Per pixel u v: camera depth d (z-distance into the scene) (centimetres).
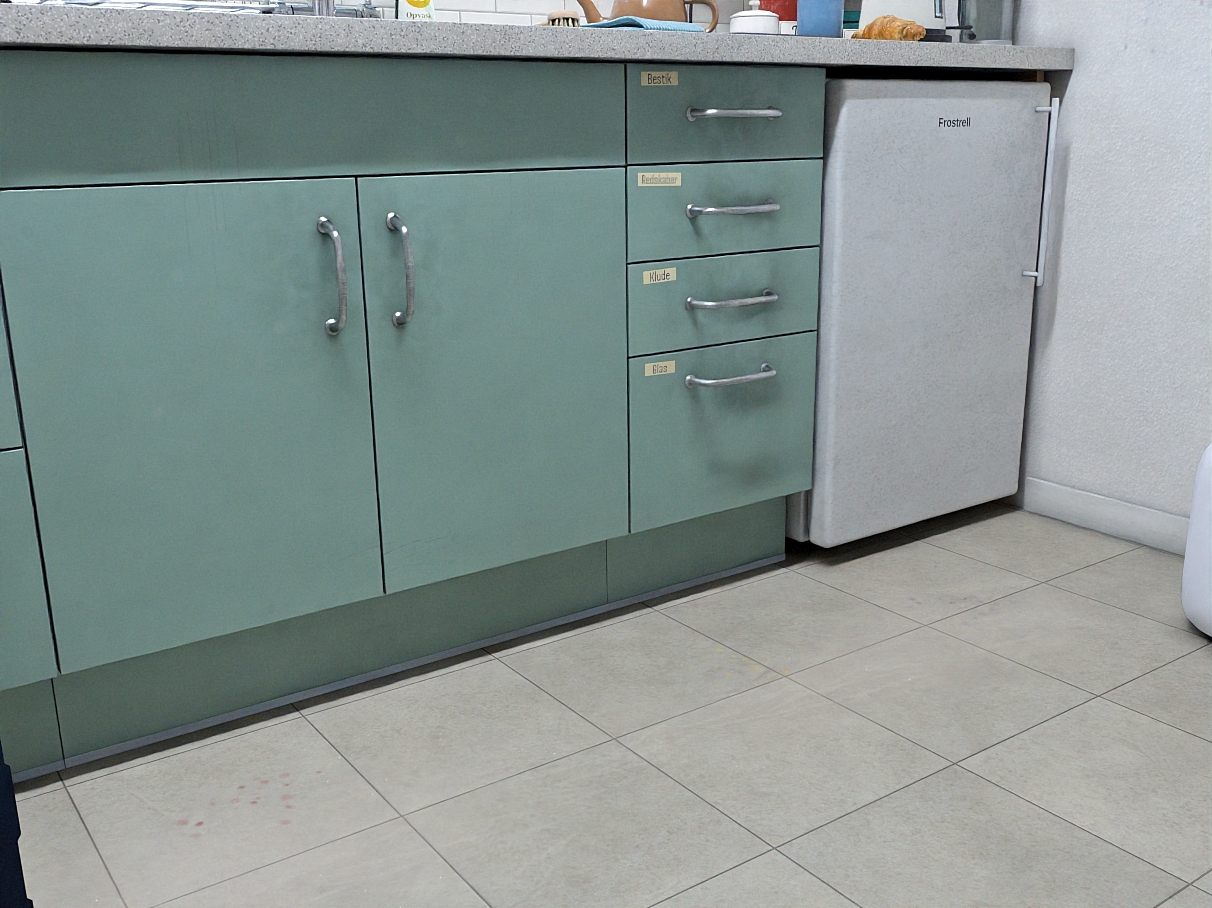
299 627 165.2
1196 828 134.4
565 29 157.5
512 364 168.5
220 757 152.5
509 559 175.4
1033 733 155.7
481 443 168.3
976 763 148.6
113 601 143.1
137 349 138.5
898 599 200.0
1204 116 202.7
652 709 163.5
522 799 142.0
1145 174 212.9
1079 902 121.9
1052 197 228.9
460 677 173.8
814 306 200.7
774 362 198.0
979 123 211.2
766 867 128.4
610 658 179.3
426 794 143.4
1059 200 227.8
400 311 156.8
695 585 207.2
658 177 176.2
